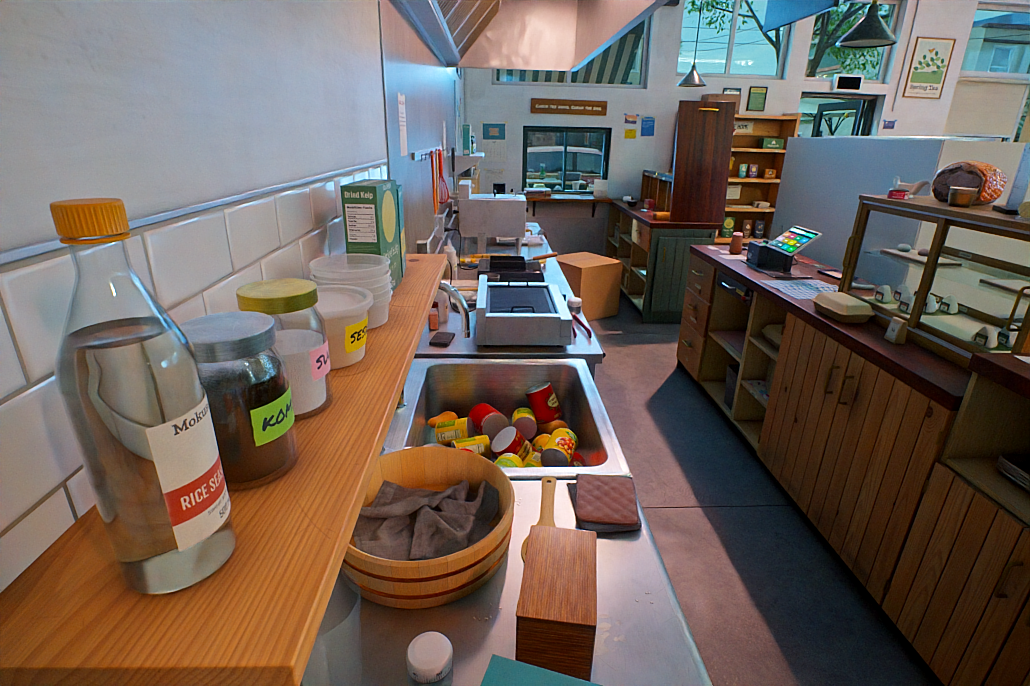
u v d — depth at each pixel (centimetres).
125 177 44.5
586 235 634.1
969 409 152.5
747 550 221.2
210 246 57.3
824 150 334.4
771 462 256.9
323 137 97.4
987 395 151.0
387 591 82.0
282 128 78.2
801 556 218.3
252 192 67.1
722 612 191.7
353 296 67.9
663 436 305.1
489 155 596.0
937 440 159.2
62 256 37.4
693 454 288.3
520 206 316.1
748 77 587.8
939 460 161.6
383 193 87.8
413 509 98.5
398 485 108.4
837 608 193.9
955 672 152.2
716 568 211.6
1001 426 155.2
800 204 360.9
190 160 54.2
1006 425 155.2
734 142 601.1
